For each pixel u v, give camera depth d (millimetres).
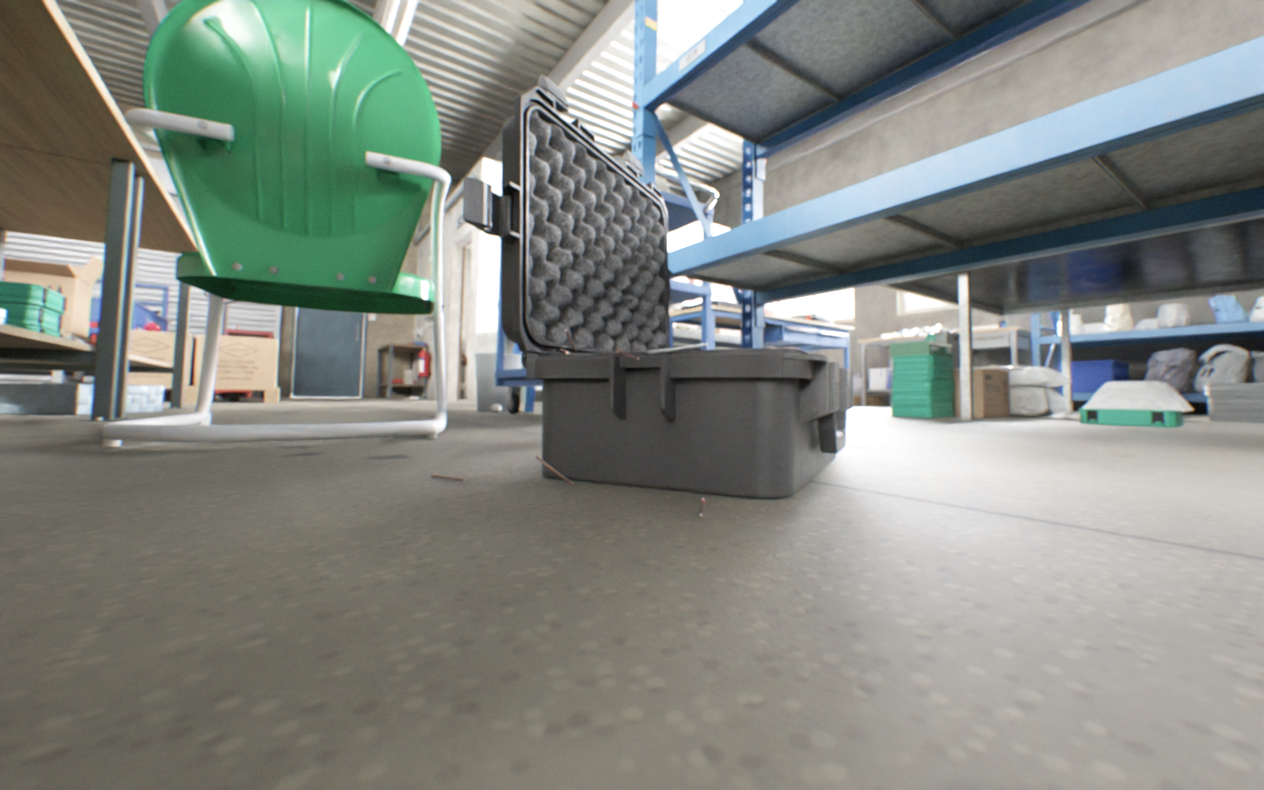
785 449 467
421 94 1045
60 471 571
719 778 124
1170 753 135
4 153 1487
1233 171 809
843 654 185
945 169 757
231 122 917
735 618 214
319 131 968
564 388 558
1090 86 4781
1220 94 534
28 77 1122
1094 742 139
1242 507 456
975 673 174
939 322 5790
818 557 298
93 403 1461
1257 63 514
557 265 663
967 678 170
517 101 596
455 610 219
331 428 873
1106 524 386
